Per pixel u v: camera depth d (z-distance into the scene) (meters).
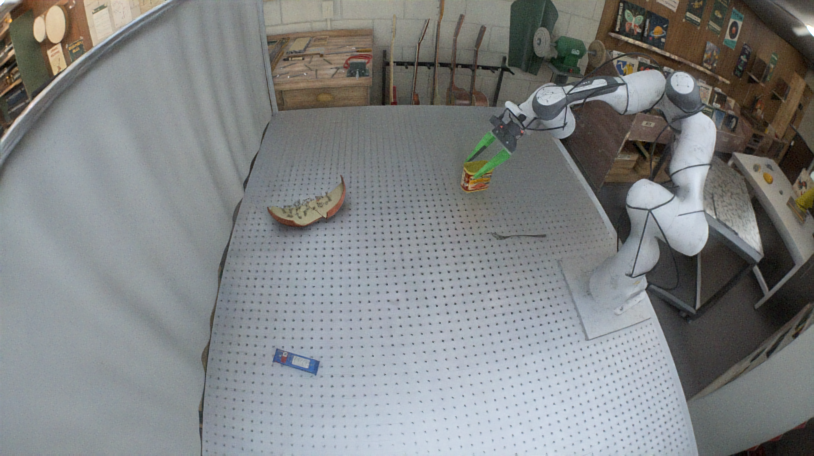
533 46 1.939
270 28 1.852
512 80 2.341
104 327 0.318
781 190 1.583
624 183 2.466
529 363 0.719
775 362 0.561
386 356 0.725
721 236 1.172
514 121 0.960
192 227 0.702
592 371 0.692
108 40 0.301
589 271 0.904
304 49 1.747
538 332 0.781
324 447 0.558
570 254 0.966
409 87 2.325
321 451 0.542
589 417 0.601
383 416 0.619
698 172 0.554
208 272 0.754
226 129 0.926
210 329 0.768
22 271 0.160
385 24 1.959
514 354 0.738
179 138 0.632
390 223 1.015
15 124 0.139
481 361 0.725
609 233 1.036
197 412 0.539
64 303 0.236
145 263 0.473
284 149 1.238
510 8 1.919
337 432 0.580
